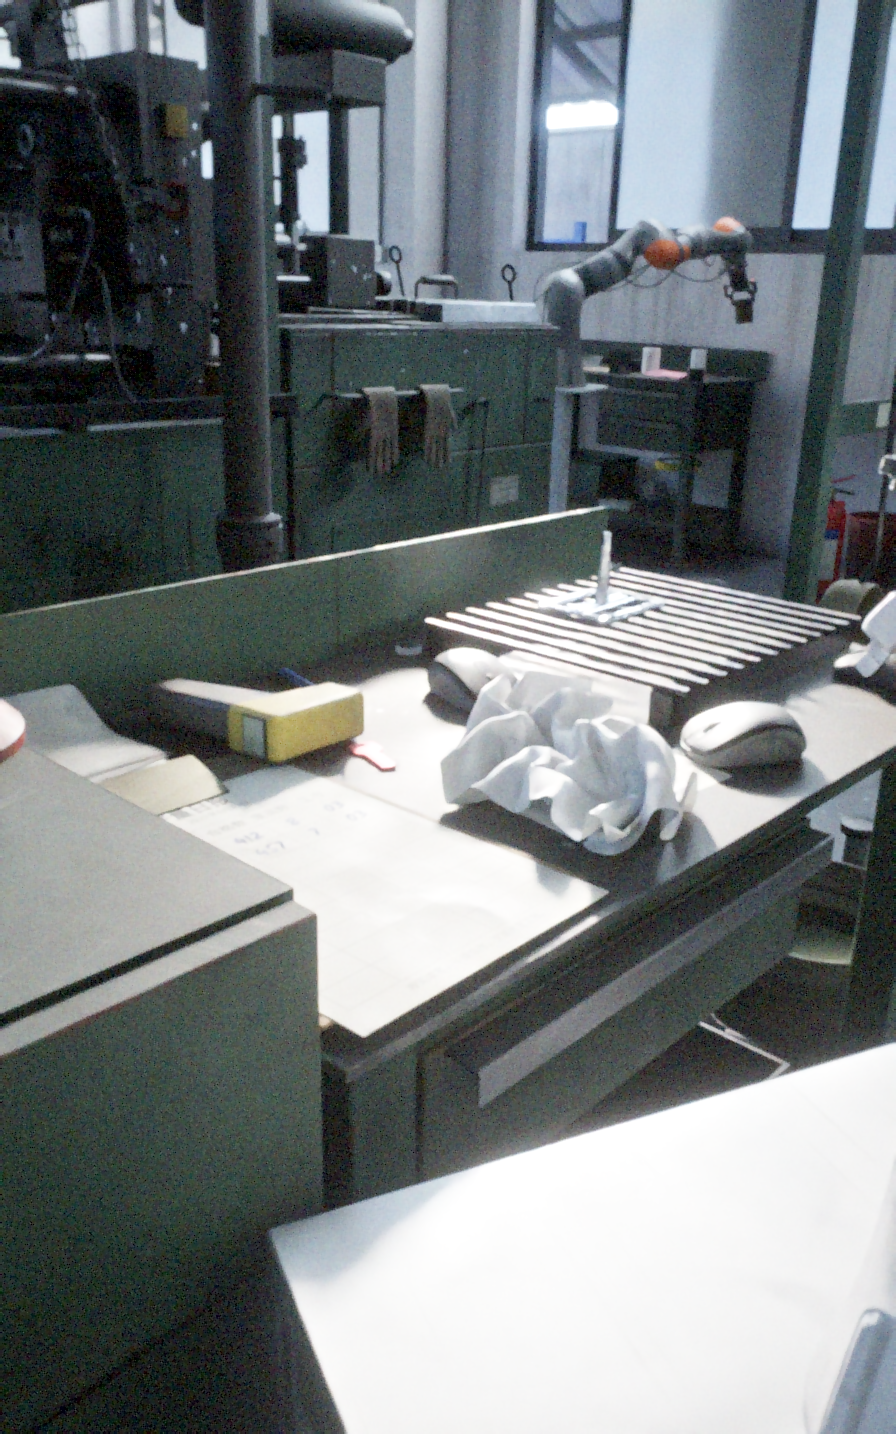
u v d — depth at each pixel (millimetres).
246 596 1064
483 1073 645
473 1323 467
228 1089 482
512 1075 668
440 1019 598
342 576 1145
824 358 1712
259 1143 505
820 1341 459
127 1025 434
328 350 2719
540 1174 547
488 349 3114
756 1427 428
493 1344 458
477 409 3141
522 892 713
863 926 1256
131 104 2366
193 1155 477
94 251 2546
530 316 3250
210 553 2497
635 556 5523
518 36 5884
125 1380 481
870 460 5197
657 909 815
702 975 889
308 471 2766
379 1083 624
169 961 457
